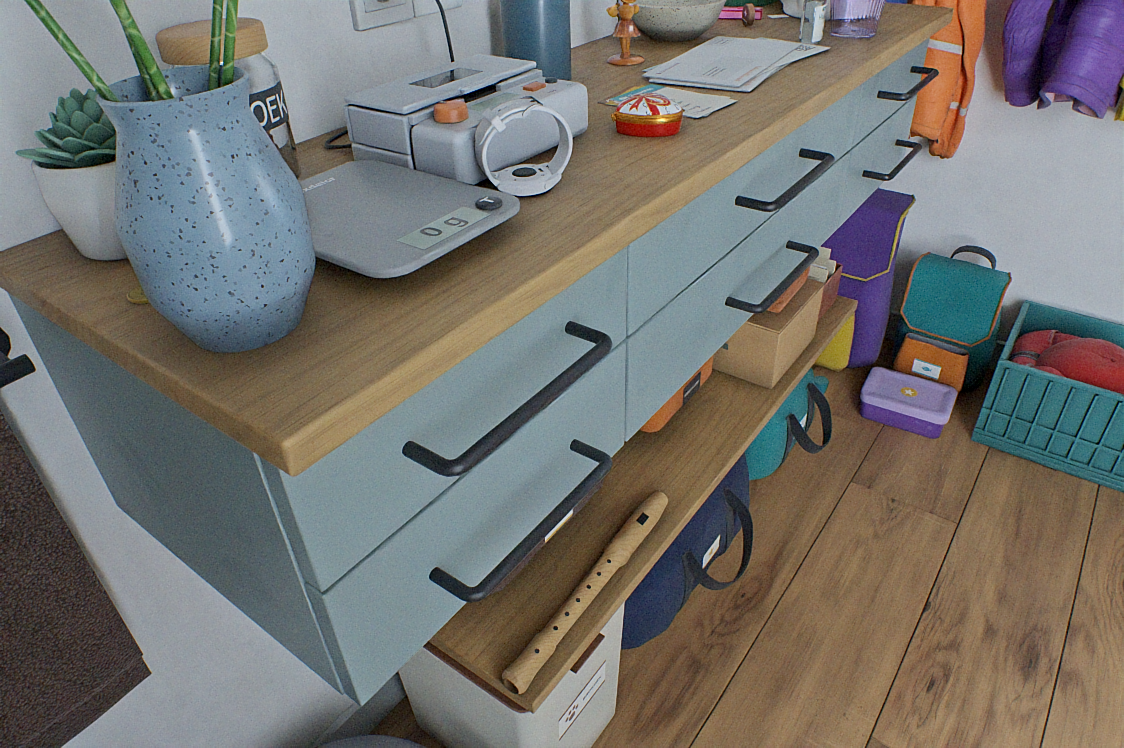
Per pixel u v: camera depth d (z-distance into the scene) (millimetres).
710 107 711
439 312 419
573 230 500
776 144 758
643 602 1070
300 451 340
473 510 519
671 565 1089
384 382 370
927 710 1060
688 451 1084
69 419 594
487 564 558
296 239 377
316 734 985
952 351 1592
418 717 1044
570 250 476
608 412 641
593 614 861
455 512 502
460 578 533
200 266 348
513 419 452
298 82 665
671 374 726
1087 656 1115
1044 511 1361
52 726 613
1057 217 1504
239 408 353
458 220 476
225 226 344
